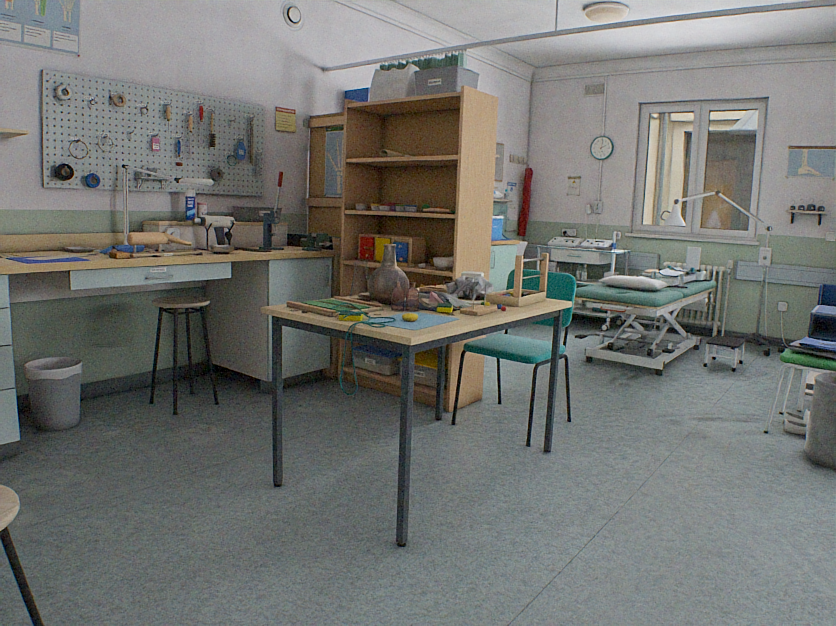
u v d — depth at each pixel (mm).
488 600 1721
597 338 5679
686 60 5809
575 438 3061
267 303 3478
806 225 5326
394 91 3576
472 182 3308
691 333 6069
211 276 3141
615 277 4524
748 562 1925
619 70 6257
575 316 6858
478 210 3390
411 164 3703
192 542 1950
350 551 1955
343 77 4605
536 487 2485
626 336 5260
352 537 2043
